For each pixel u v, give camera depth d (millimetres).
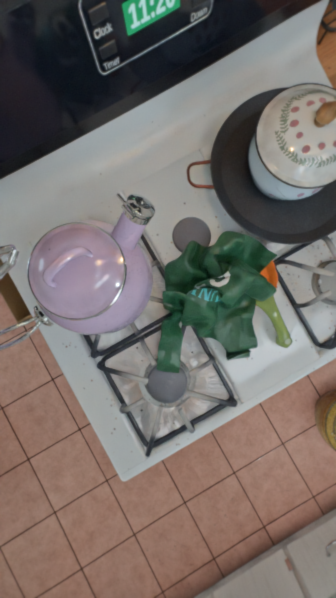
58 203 436
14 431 1309
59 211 436
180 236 428
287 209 402
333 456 1315
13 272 432
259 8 319
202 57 335
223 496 1301
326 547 1090
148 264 346
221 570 1285
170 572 1282
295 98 317
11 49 236
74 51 260
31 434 1308
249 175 404
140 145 436
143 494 1298
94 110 321
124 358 434
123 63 291
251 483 1305
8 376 1321
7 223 431
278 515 1299
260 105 406
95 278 266
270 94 402
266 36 394
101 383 424
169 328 378
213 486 1303
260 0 312
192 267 399
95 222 310
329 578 1020
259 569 1170
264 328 431
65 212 437
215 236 437
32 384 1320
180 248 428
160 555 1286
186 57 323
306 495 1305
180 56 318
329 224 398
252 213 401
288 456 1313
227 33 324
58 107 297
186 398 436
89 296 269
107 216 438
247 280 328
